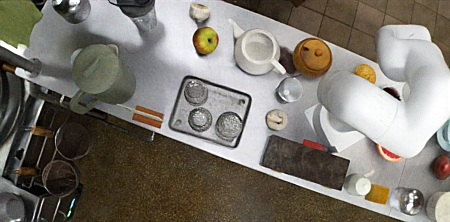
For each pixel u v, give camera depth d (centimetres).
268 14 200.2
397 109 49.7
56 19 98.0
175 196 187.0
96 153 188.3
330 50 92.2
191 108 95.4
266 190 188.8
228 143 94.7
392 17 203.1
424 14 204.3
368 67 95.7
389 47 58.1
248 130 96.0
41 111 122.2
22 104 122.6
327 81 64.4
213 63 97.8
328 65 91.7
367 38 200.6
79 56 75.7
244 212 187.1
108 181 186.8
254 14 99.8
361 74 95.4
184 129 94.8
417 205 84.3
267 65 91.0
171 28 98.6
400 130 49.3
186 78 95.6
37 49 96.8
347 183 90.8
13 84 122.3
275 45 90.5
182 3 99.5
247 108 95.6
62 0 88.2
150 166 188.5
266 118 94.2
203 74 97.3
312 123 96.1
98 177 186.9
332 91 57.4
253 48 97.9
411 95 49.4
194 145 95.1
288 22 200.0
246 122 93.9
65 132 151.9
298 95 90.0
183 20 98.9
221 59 98.0
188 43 98.2
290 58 98.5
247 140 95.6
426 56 51.1
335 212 188.3
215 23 99.1
